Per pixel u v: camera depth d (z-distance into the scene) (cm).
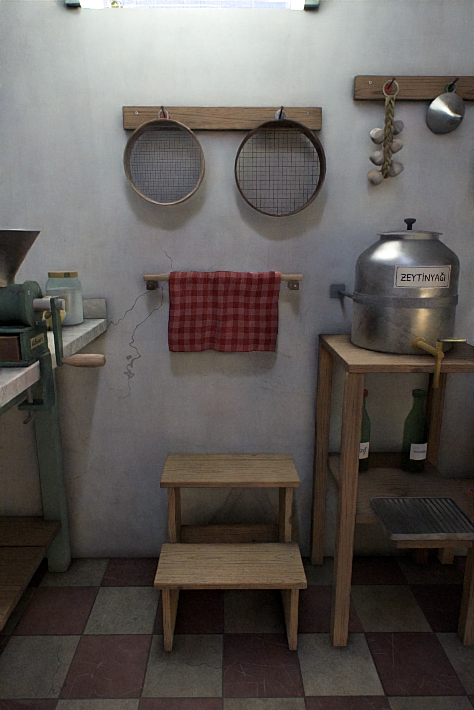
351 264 150.3
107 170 143.3
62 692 121.3
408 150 142.8
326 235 148.2
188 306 143.6
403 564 169.6
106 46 135.8
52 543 162.7
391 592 156.0
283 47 136.2
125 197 145.1
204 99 139.1
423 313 123.3
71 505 168.3
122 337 154.9
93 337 136.8
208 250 148.9
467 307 153.7
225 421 161.7
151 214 146.3
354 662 130.0
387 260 123.6
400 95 137.2
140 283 151.0
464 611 134.4
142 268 149.9
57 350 97.2
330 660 130.6
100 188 144.4
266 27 135.1
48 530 155.1
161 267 149.9
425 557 168.7
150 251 148.8
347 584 130.4
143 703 118.5
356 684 123.6
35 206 145.4
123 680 124.7
